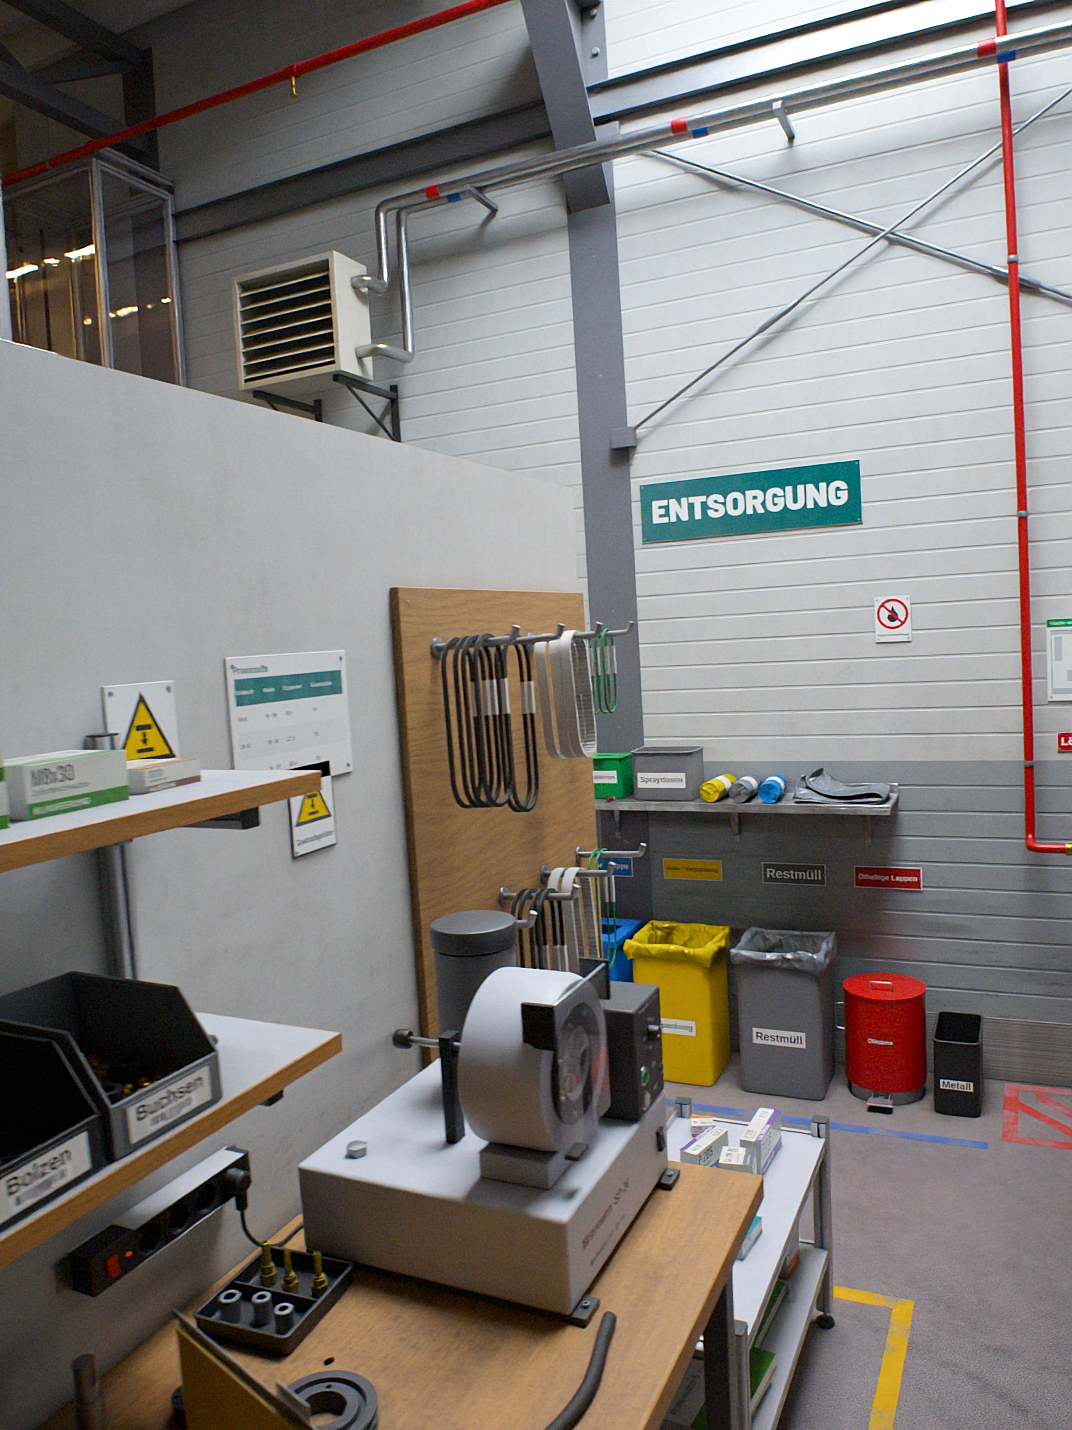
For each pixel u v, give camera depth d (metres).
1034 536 3.709
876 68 3.565
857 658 4.018
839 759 4.081
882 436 3.900
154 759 1.266
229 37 5.008
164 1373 1.286
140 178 5.323
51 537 1.262
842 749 4.073
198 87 5.115
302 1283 1.459
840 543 4.003
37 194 5.655
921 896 3.995
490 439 4.602
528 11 3.938
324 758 1.747
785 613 4.121
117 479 1.358
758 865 4.261
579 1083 1.491
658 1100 1.674
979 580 3.802
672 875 4.419
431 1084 1.773
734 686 4.235
